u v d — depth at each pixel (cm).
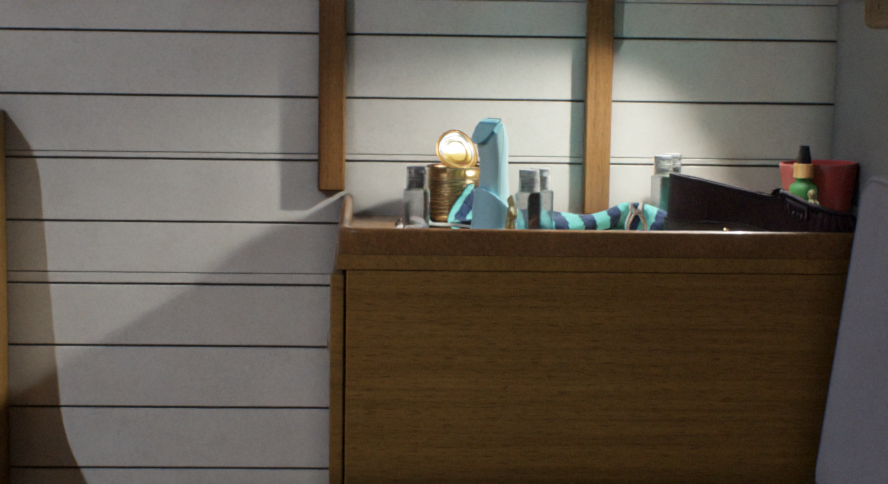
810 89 261.4
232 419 264.1
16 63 256.4
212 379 263.3
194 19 256.6
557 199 262.0
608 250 216.7
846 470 204.3
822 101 261.7
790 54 260.7
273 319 262.5
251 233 260.8
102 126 258.0
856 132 249.4
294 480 265.7
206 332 262.4
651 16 259.2
